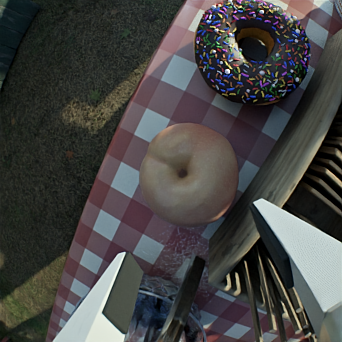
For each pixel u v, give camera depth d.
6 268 1.568
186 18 0.186
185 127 0.150
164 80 0.202
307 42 0.130
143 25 1.027
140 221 0.230
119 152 0.222
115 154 0.223
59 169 1.262
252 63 0.149
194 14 0.184
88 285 0.262
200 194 0.134
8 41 1.041
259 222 0.062
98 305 0.056
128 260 0.079
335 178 0.120
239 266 0.184
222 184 0.138
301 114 0.159
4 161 1.348
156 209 0.150
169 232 0.226
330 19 0.151
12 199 1.392
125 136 0.218
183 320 0.148
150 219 0.228
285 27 0.129
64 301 0.279
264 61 0.148
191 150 0.141
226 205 0.148
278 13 0.128
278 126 0.189
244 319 0.229
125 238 0.237
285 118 0.186
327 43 0.154
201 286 0.231
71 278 0.266
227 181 0.141
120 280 0.068
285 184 0.128
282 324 0.101
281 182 0.135
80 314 0.054
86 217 0.242
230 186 0.144
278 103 0.185
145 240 0.233
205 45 0.151
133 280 0.076
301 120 0.153
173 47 0.194
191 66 0.195
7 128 1.298
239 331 0.234
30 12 1.040
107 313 0.053
